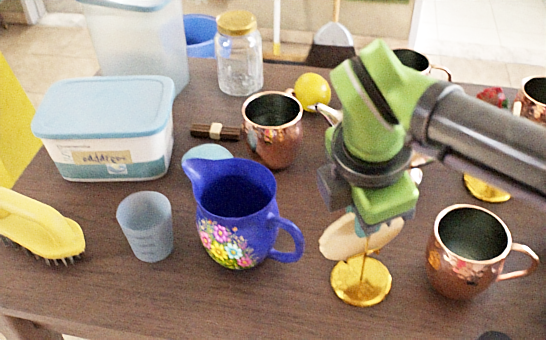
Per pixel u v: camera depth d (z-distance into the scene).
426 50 2.469
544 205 0.293
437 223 0.599
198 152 0.748
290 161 0.783
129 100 0.762
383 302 0.633
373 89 0.362
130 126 0.719
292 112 0.798
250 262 0.635
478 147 0.317
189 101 0.927
